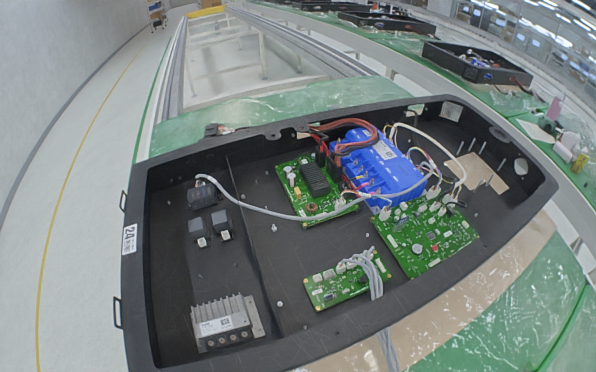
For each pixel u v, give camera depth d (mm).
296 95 822
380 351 311
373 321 256
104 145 2070
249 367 222
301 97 811
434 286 279
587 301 279
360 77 943
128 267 295
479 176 553
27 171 1913
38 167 1939
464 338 309
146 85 3082
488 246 311
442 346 306
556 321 280
